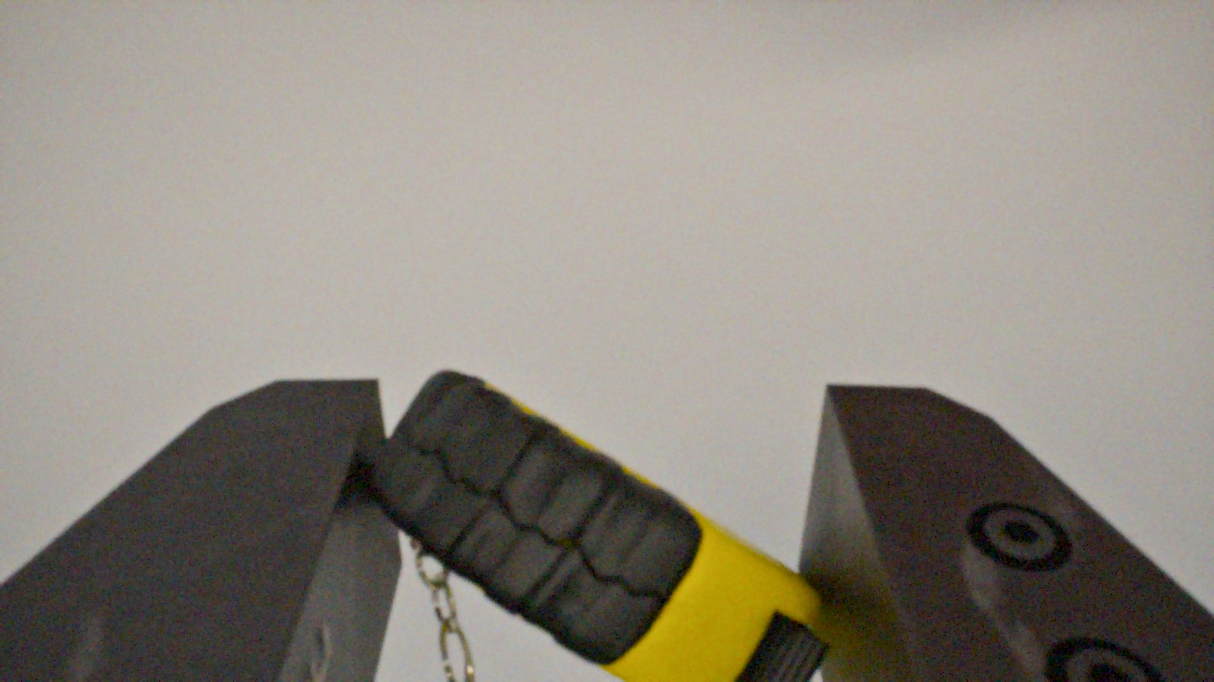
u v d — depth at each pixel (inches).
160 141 10.84
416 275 10.81
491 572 3.12
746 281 10.57
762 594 3.23
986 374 10.50
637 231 10.59
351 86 10.63
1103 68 10.07
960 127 10.24
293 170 10.77
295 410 3.84
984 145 10.24
